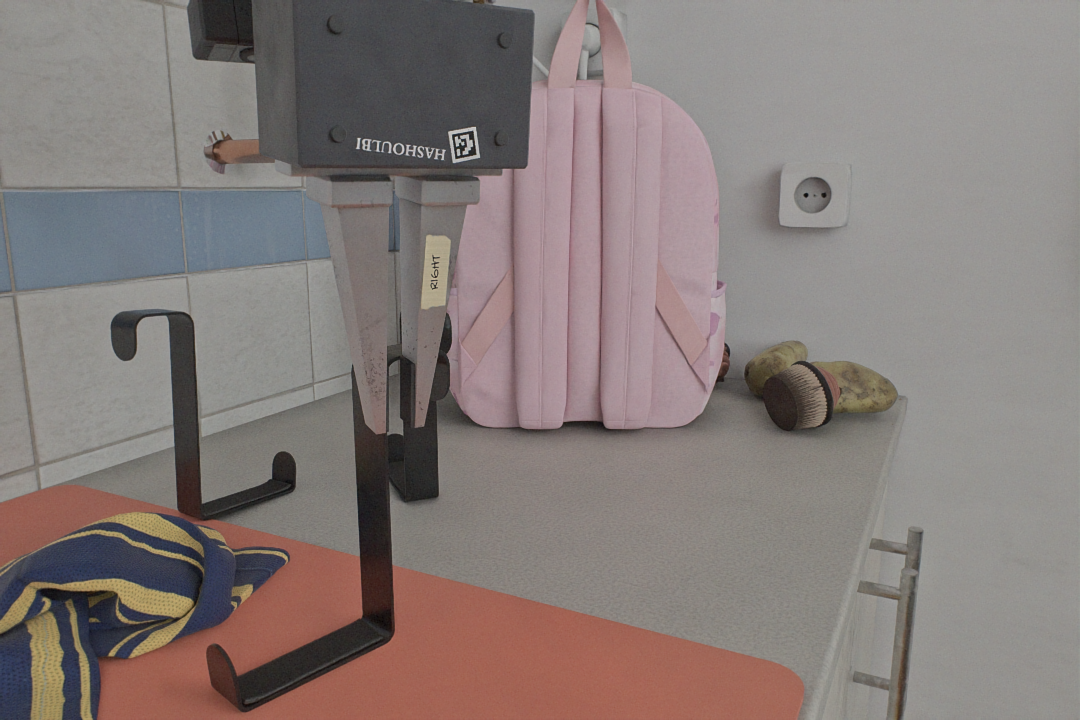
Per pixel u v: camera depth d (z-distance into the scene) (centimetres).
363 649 40.1
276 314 83.5
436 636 41.7
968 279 87.4
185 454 55.7
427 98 32.3
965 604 93.5
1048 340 85.0
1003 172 84.2
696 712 35.7
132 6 66.3
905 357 91.7
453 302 77.0
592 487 63.6
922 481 93.2
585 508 59.4
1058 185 82.2
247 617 43.6
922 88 86.1
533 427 77.1
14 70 58.6
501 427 79.3
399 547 52.9
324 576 48.2
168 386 72.7
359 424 40.3
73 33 62.2
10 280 59.8
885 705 99.8
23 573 39.0
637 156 71.5
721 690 37.2
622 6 99.1
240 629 42.4
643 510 59.0
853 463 69.1
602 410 76.7
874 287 91.8
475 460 69.9
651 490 62.9
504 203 74.0
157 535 44.3
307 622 43.1
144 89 67.9
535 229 72.8
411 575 48.3
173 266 72.1
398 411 85.3
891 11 86.2
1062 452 86.3
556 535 54.8
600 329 76.0
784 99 92.6
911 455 93.2
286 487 62.2
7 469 60.8
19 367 60.9
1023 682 92.2
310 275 87.4
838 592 47.0
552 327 74.7
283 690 36.9
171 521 44.4
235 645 40.9
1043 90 81.4
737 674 38.5
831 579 48.6
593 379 77.0
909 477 93.8
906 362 91.7
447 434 77.3
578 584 48.0
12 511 57.9
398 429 78.9
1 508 58.5
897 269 90.4
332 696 36.8
